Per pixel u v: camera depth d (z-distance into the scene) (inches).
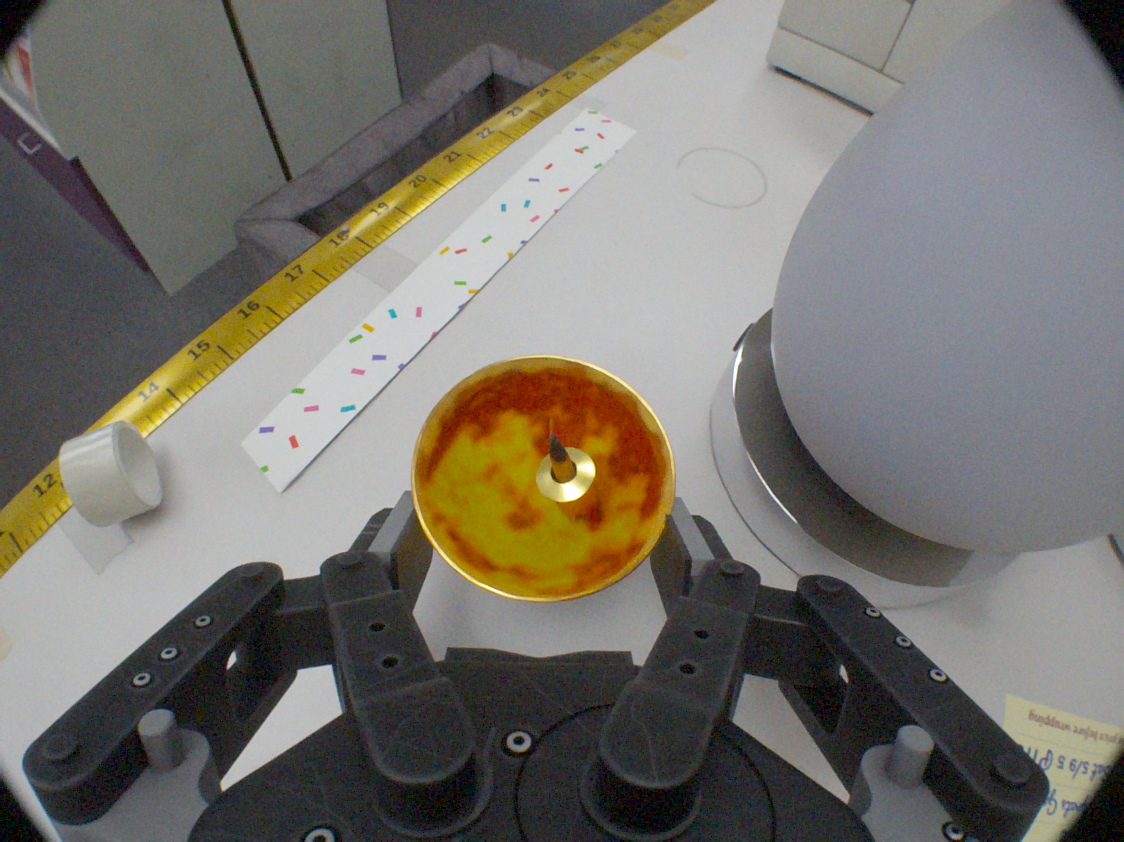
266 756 6.08
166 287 53.03
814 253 5.27
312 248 9.78
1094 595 7.43
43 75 33.59
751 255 10.29
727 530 7.72
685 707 2.74
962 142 3.77
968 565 6.57
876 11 11.11
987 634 7.14
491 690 3.28
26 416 46.73
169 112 43.80
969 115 3.74
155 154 44.87
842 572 6.75
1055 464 3.90
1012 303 3.62
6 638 6.38
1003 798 2.39
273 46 48.08
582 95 12.50
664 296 9.70
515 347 9.01
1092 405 3.52
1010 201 3.50
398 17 82.30
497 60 57.66
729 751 2.86
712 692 2.97
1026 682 6.82
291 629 4.23
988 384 3.93
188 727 3.20
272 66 49.21
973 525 4.83
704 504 7.88
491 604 7.08
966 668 6.91
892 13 10.93
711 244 10.37
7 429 45.98
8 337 50.80
